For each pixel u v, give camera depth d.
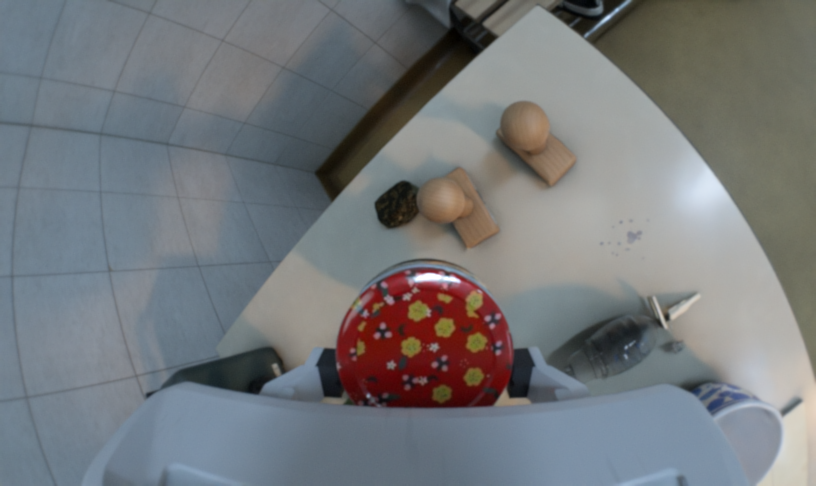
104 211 0.474
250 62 0.696
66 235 0.379
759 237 0.637
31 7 0.190
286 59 0.756
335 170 1.302
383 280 0.127
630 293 0.222
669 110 0.760
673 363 0.203
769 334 0.161
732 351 0.178
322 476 0.072
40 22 0.231
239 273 0.686
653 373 0.210
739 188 0.666
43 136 0.387
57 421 0.224
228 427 0.084
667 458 0.064
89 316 0.357
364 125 1.181
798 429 0.126
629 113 0.217
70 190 0.419
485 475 0.072
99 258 0.423
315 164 1.212
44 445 0.184
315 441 0.083
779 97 0.555
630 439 0.075
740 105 0.638
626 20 0.789
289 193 1.036
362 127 1.185
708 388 0.167
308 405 0.098
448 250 0.290
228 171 0.863
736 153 0.663
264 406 0.095
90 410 0.279
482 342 0.125
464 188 0.265
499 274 0.270
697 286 0.196
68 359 0.290
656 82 0.770
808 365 0.135
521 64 0.255
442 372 0.126
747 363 0.170
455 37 1.022
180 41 0.524
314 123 1.029
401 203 0.283
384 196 0.301
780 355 0.153
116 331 0.388
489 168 0.272
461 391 0.125
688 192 0.198
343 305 0.345
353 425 0.090
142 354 0.406
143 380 0.382
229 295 0.628
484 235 0.258
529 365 0.130
